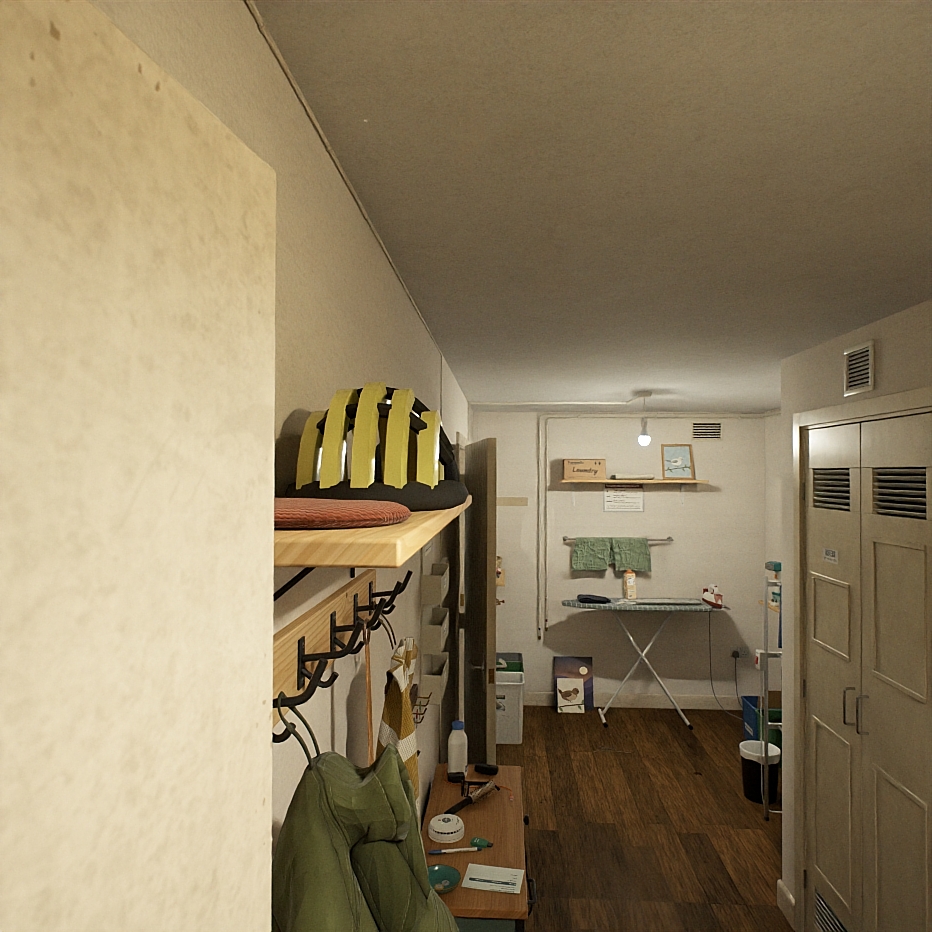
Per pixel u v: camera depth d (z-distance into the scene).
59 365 0.165
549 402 4.631
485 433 5.436
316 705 0.948
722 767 4.247
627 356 2.833
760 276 1.678
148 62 0.197
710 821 3.587
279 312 0.789
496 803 2.134
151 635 0.198
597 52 0.787
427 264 1.590
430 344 2.364
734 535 5.314
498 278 1.703
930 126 0.952
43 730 0.160
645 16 0.725
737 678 5.299
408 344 1.831
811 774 2.617
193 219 0.219
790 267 1.605
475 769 2.347
